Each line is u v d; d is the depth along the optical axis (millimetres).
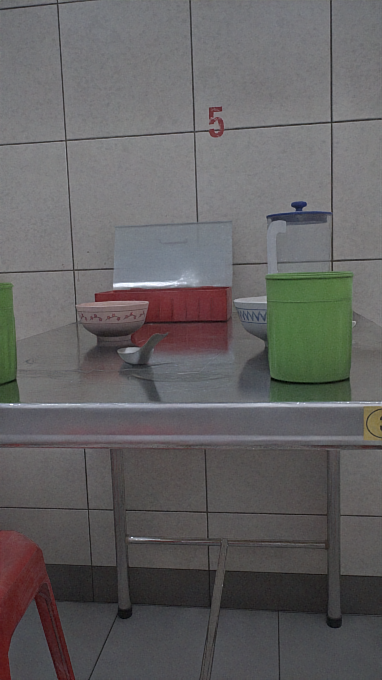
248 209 1348
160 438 493
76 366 687
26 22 1361
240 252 1363
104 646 1355
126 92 1351
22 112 1390
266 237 1351
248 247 1359
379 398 477
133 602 1518
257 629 1397
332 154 1309
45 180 1404
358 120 1292
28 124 1392
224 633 1386
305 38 1283
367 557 1417
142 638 1379
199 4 1304
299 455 1407
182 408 487
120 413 495
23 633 1414
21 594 808
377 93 1278
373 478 1390
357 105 1286
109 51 1344
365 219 1316
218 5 1299
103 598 1529
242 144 1331
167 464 1457
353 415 470
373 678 1220
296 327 537
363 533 1411
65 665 973
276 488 1426
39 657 1324
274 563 1452
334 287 531
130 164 1371
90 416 498
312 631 1383
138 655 1319
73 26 1348
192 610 1483
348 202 1316
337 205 1320
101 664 1294
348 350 554
